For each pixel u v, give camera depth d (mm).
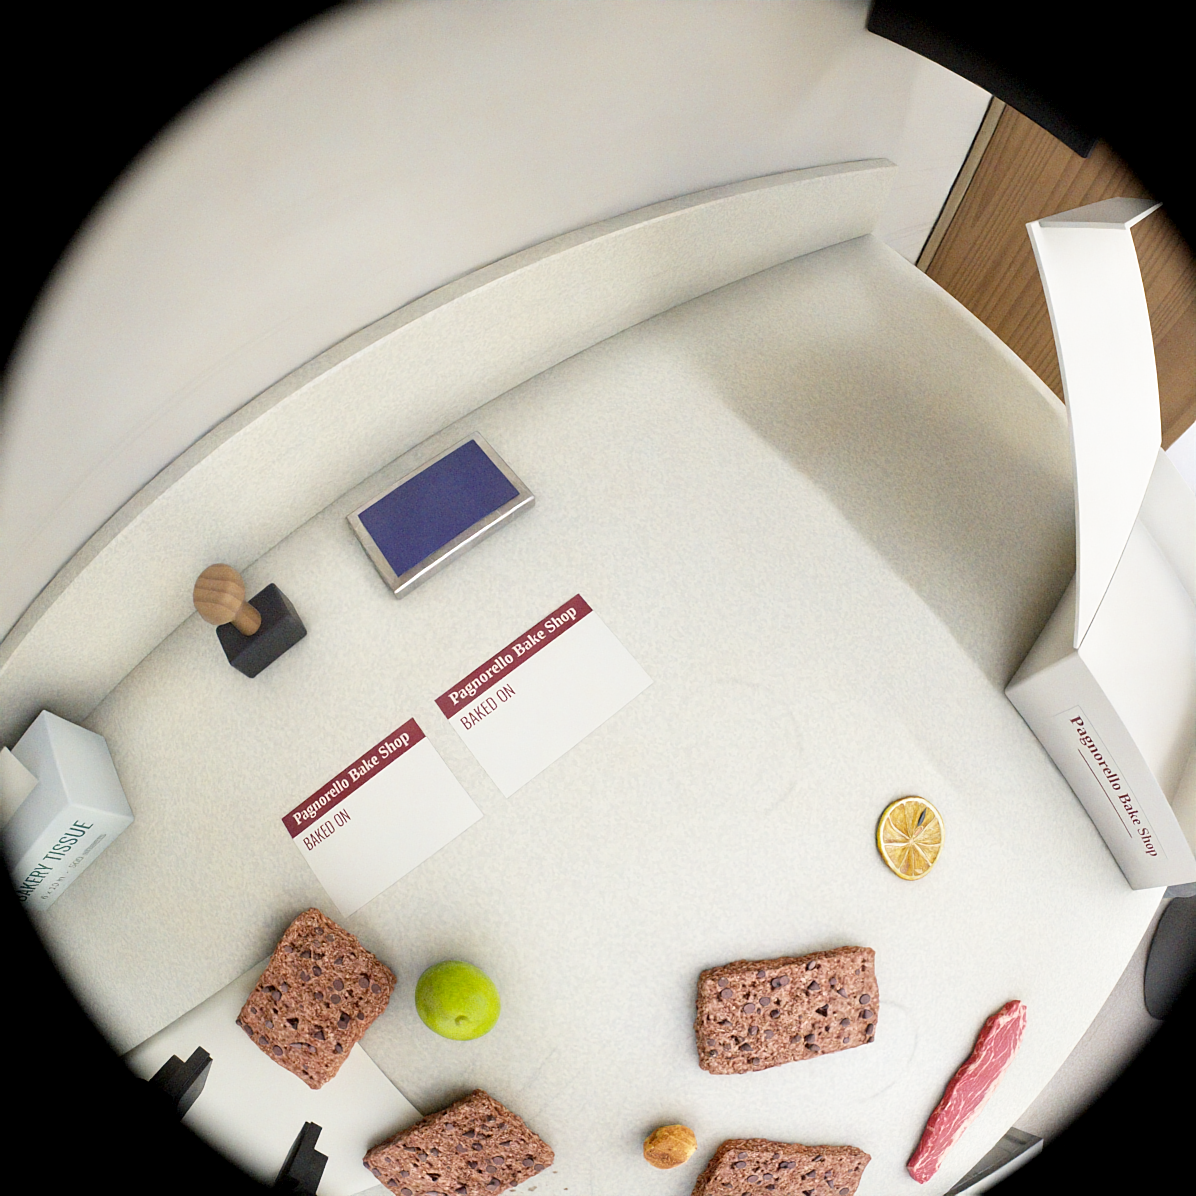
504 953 276
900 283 506
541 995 269
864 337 462
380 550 336
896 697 345
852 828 314
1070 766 322
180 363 218
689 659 343
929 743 336
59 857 216
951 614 370
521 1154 218
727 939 288
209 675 311
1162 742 347
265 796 291
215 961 248
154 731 293
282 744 303
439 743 314
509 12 169
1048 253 177
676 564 364
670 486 384
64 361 156
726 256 430
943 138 477
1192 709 361
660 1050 262
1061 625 338
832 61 300
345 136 186
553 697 329
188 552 286
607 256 350
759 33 250
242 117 139
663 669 340
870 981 267
